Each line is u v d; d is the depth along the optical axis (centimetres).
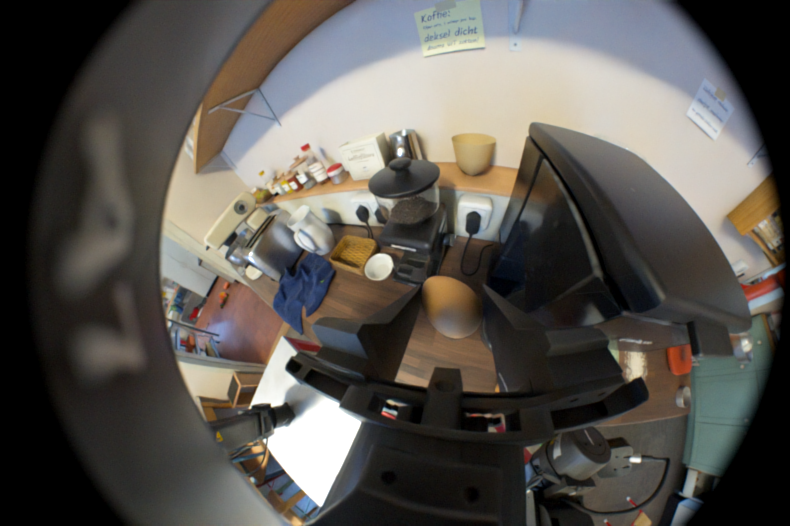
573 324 6.1
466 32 10.1
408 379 29.4
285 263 52.6
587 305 5.1
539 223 11.5
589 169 5.0
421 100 26.1
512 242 21.8
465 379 26.8
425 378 28.8
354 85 25.0
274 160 55.3
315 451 20.8
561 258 7.7
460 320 9.4
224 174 63.3
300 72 20.9
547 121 18.6
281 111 32.4
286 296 49.3
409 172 21.9
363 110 31.3
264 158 54.9
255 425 14.7
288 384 31.4
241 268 70.3
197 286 218.9
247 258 40.4
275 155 52.2
